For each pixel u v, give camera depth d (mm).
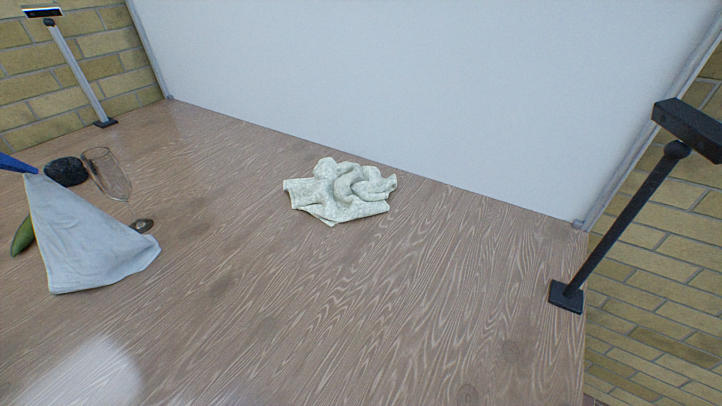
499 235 797
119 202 872
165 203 872
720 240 788
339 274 698
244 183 947
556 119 714
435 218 841
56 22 1063
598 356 1202
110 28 1194
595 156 718
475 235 795
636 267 933
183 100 1391
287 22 912
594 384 1298
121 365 546
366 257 736
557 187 801
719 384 1015
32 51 1038
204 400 507
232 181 953
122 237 672
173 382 526
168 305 634
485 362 558
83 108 1205
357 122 993
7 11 964
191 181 950
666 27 549
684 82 566
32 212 591
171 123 1235
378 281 686
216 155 1063
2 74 998
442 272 706
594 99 659
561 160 759
